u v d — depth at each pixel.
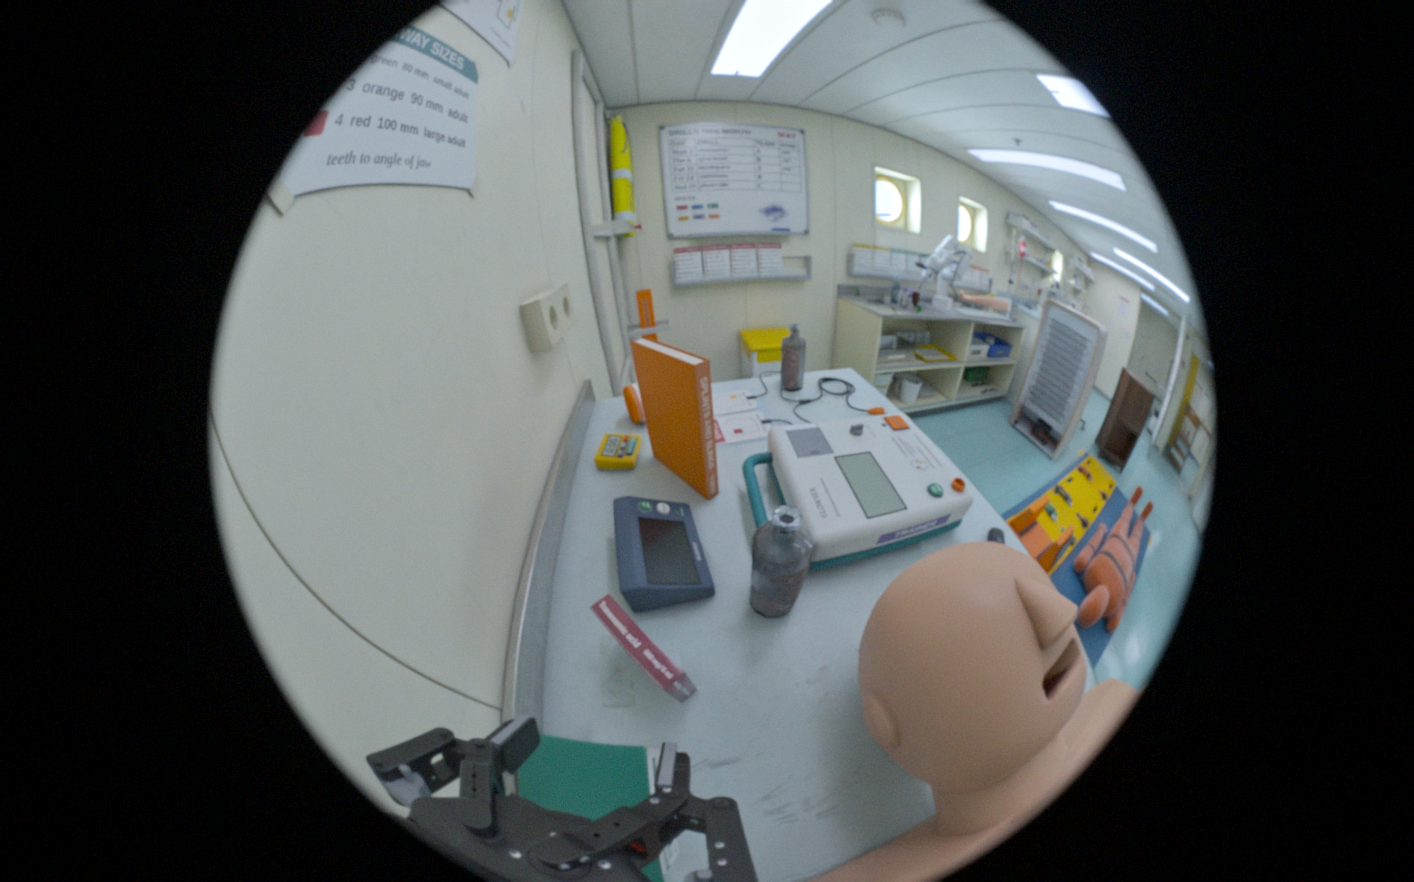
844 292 1.869
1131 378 0.795
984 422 1.893
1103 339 0.884
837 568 0.352
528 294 0.421
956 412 2.032
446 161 0.155
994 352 1.858
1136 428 0.807
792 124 1.221
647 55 0.580
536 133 0.354
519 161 0.321
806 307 1.917
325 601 0.051
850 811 0.106
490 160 0.240
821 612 0.307
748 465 0.450
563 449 0.493
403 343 0.162
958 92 0.453
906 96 0.696
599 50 0.475
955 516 0.334
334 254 0.067
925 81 0.494
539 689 0.223
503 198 0.301
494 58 0.124
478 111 0.167
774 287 1.817
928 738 0.088
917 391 1.901
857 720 0.195
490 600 0.229
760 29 0.421
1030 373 1.566
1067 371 1.202
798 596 0.328
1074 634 0.062
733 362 2.062
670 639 0.295
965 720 0.075
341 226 0.064
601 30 0.351
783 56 0.608
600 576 0.364
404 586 0.127
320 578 0.054
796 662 0.262
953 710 0.085
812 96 0.968
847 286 1.847
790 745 0.186
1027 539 0.950
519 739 0.078
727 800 0.056
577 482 0.513
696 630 0.304
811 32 0.398
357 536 0.097
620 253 1.501
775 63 0.672
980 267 1.817
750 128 1.218
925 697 0.105
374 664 0.067
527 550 0.334
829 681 0.238
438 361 0.211
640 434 0.620
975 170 1.319
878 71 0.558
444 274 0.208
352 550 0.089
